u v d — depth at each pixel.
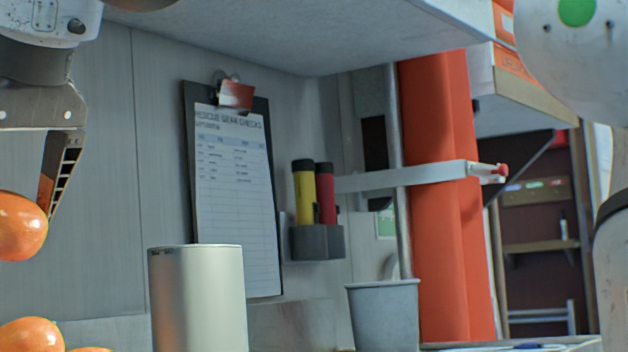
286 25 1.390
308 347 1.609
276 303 1.540
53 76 0.708
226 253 0.896
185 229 1.399
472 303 1.701
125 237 1.285
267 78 1.643
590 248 3.508
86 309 1.206
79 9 0.683
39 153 1.167
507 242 3.840
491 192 2.286
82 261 1.210
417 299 1.543
